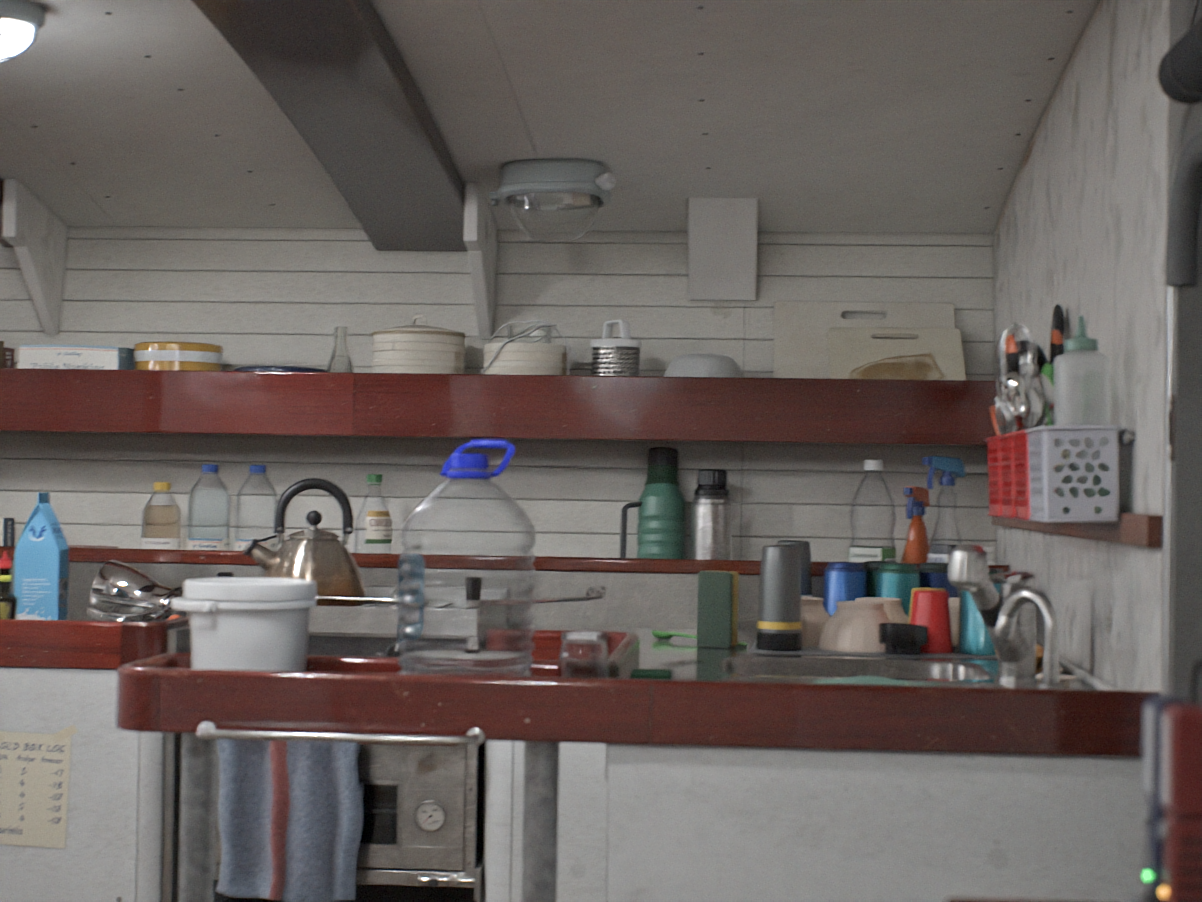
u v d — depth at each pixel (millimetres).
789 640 3781
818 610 3959
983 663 3614
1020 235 4243
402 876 3755
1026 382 3539
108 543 4700
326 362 4757
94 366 4522
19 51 3443
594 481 4656
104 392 4471
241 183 4513
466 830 3746
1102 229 3236
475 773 3747
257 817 3715
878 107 3902
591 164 4277
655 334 4719
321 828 3688
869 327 4649
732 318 4716
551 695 2768
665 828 2769
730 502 4486
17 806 3728
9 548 4474
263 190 4559
